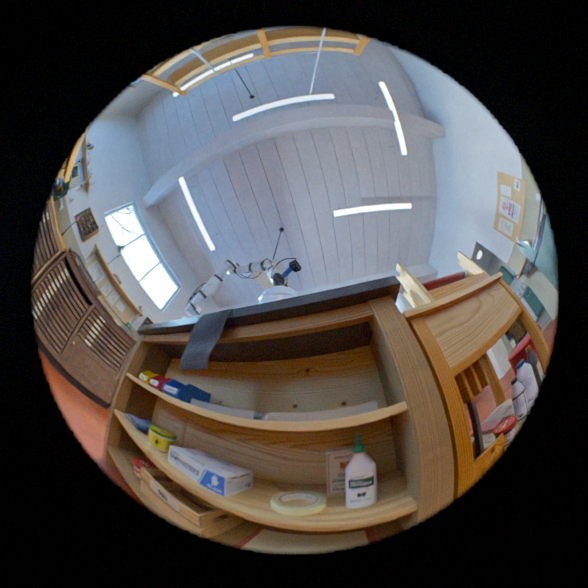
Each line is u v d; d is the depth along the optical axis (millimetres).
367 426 294
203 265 2997
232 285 3374
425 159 1394
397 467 138
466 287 346
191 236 2533
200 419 394
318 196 2196
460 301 340
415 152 1367
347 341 489
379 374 409
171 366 652
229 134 1166
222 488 86
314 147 1638
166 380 359
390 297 345
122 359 787
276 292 571
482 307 264
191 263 2944
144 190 1490
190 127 1078
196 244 2660
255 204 2258
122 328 898
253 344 497
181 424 363
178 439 295
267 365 571
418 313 367
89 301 521
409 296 538
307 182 2043
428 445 77
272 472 224
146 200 1525
